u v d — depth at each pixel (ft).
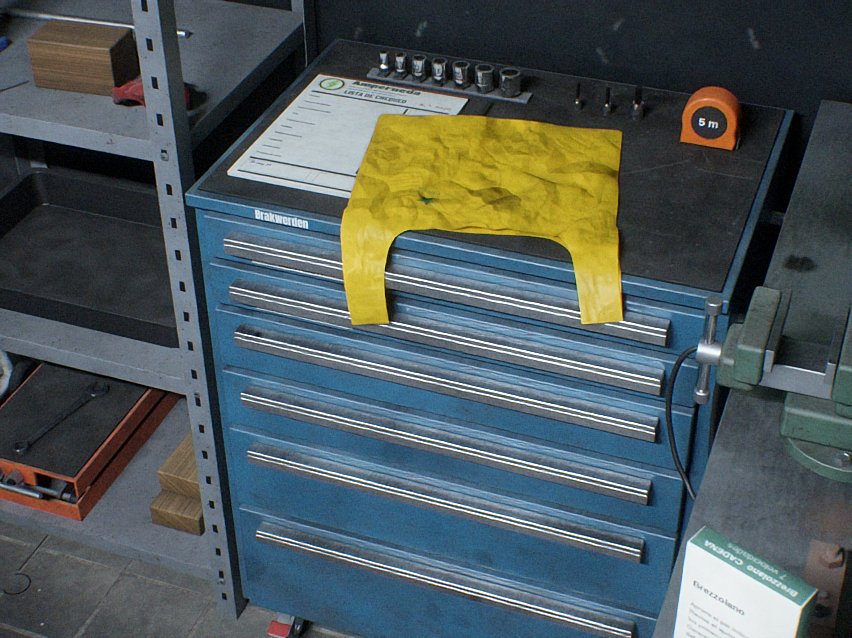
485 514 5.911
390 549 6.366
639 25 6.226
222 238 5.658
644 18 6.199
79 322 6.832
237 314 5.872
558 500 5.816
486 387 5.525
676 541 5.725
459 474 5.936
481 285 5.285
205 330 6.344
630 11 6.204
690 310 5.078
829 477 4.145
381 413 5.896
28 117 5.957
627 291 5.100
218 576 7.264
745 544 3.937
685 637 3.188
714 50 6.167
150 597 7.558
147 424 8.050
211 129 6.027
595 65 6.413
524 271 5.214
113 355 6.680
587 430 5.544
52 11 6.816
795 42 6.016
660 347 5.189
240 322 5.889
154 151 5.789
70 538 7.563
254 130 5.975
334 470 6.115
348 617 6.751
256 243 5.530
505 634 6.412
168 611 7.478
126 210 7.585
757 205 5.480
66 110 6.004
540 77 6.342
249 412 6.183
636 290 5.084
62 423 7.732
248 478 6.436
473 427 5.774
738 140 5.792
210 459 6.762
